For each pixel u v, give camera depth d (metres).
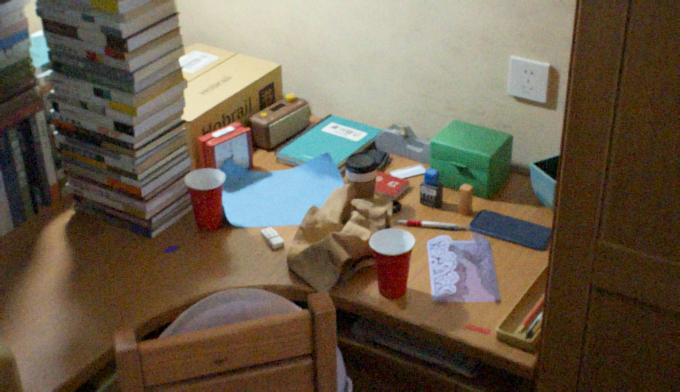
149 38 1.856
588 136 1.396
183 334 1.582
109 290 1.886
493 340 1.747
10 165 2.012
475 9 2.097
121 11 1.774
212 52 2.452
